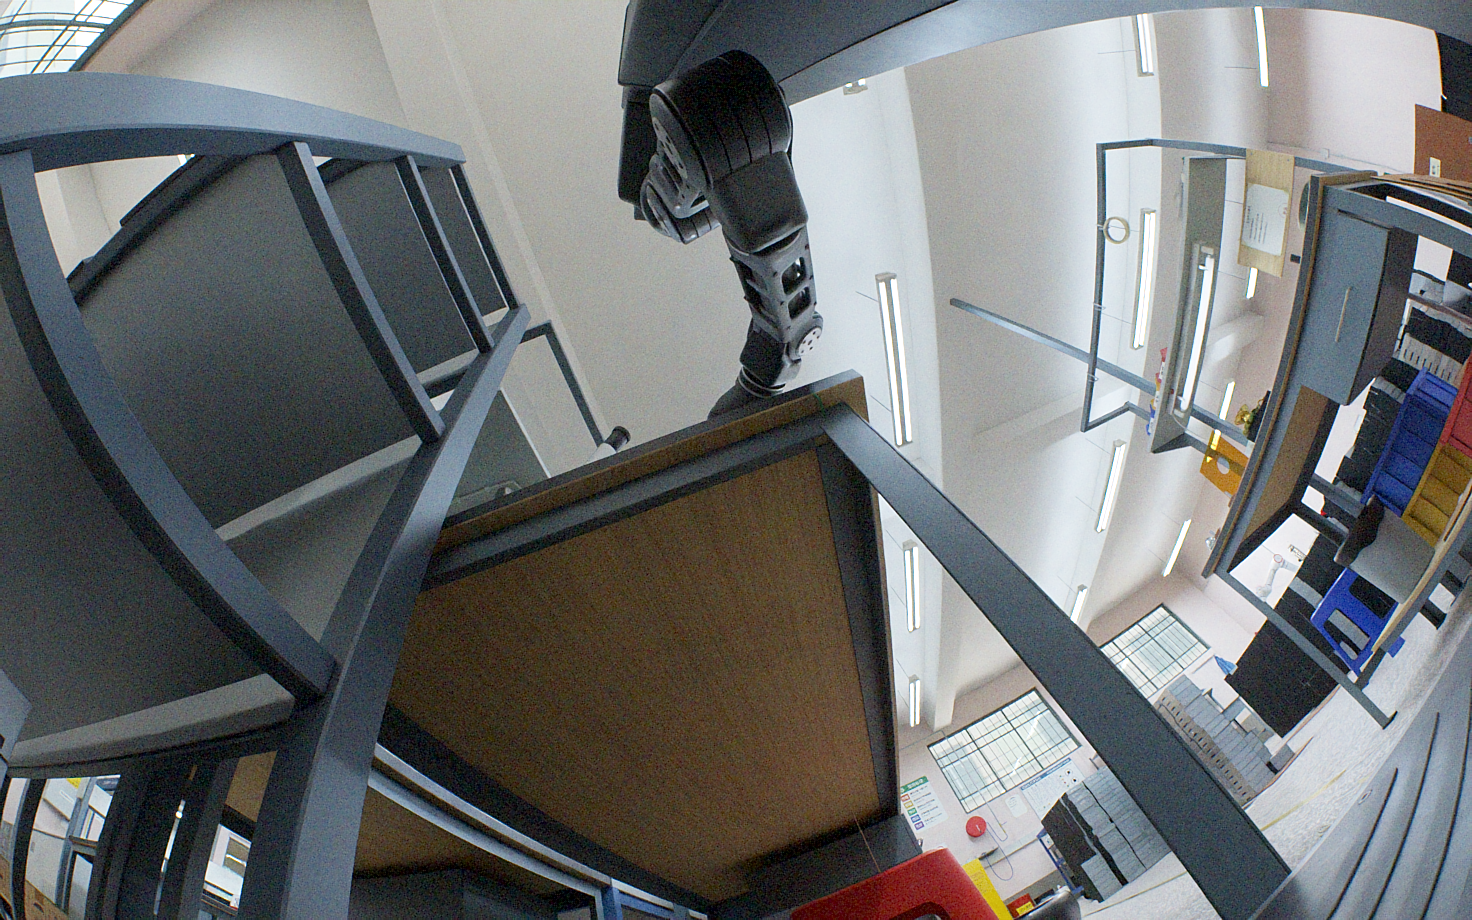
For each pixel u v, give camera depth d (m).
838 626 0.680
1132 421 4.444
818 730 0.828
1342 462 1.766
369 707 0.235
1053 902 0.246
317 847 0.150
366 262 0.644
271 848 0.136
